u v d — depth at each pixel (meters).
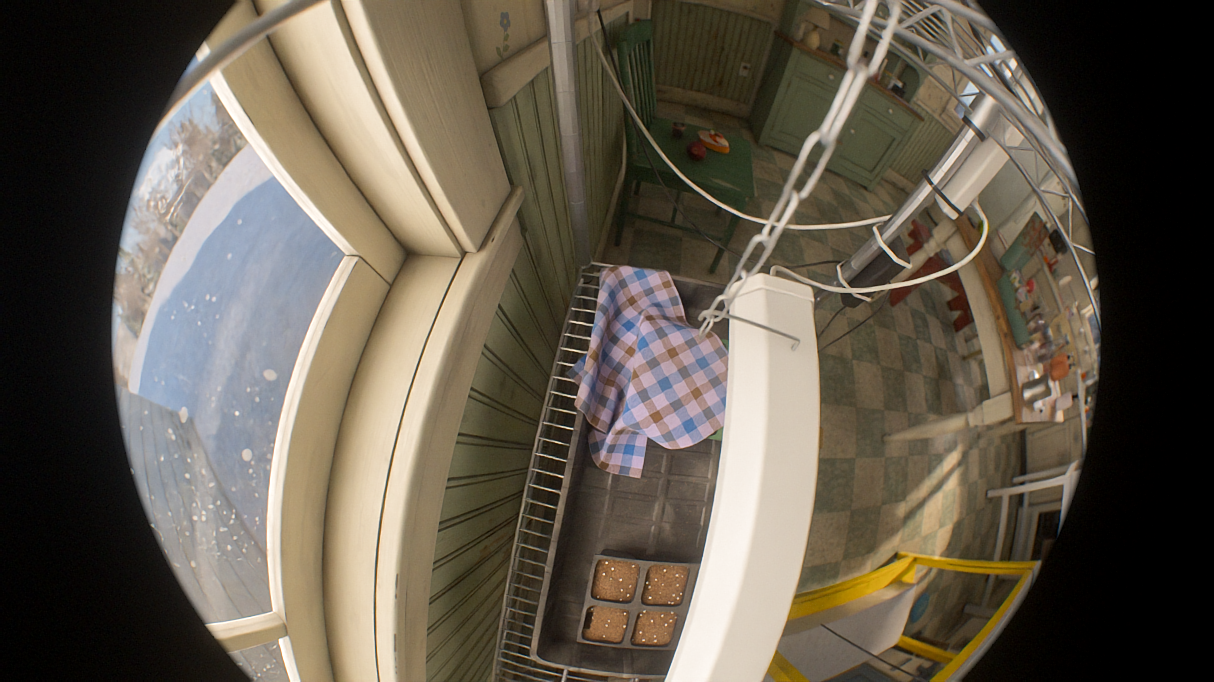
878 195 1.612
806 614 0.531
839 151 1.447
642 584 0.246
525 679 0.465
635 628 0.225
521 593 0.631
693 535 0.316
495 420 0.408
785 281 0.205
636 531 0.321
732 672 0.093
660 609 0.231
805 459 0.154
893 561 0.638
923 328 1.119
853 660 0.321
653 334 0.360
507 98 0.226
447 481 0.280
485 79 0.196
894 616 0.364
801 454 0.155
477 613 0.343
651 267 1.227
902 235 1.435
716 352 0.354
